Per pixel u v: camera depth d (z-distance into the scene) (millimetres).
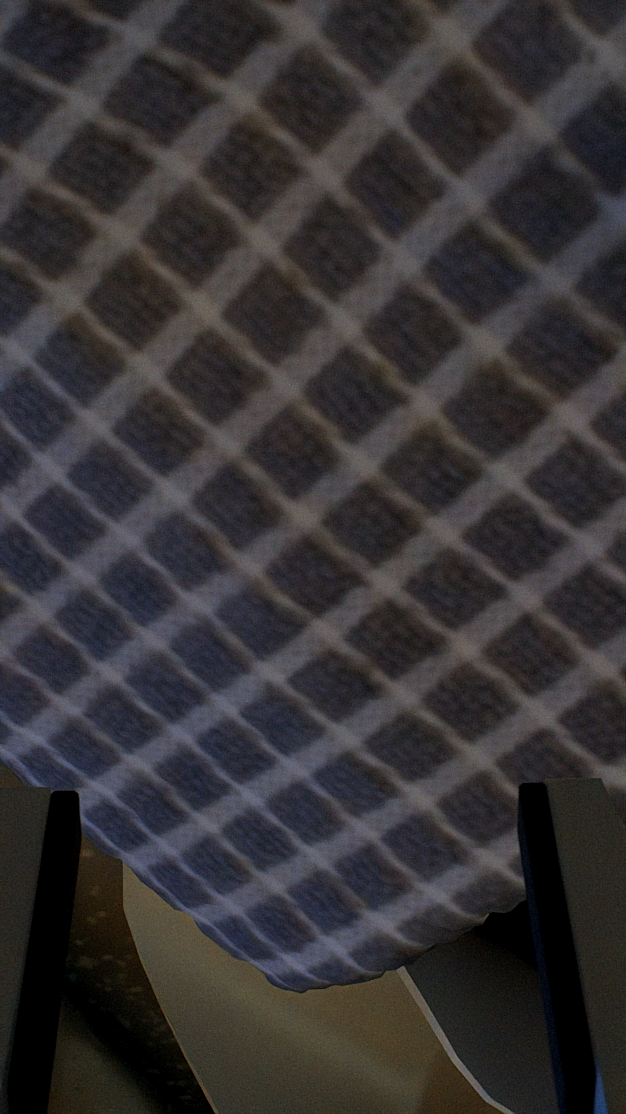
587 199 224
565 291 232
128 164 243
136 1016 480
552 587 256
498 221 230
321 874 299
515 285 233
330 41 228
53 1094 463
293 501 260
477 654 265
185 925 412
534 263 231
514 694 266
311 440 254
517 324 236
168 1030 478
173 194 244
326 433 253
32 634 293
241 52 231
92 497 273
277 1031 420
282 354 250
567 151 222
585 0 212
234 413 256
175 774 300
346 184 236
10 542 284
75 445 268
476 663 266
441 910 292
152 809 307
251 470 259
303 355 249
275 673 277
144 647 286
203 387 256
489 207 230
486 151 226
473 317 237
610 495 245
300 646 272
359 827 289
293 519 261
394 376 246
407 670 269
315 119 233
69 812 171
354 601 265
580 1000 152
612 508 246
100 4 228
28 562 285
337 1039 423
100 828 319
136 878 408
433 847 285
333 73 229
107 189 245
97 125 240
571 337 235
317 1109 421
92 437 266
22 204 248
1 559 287
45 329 259
